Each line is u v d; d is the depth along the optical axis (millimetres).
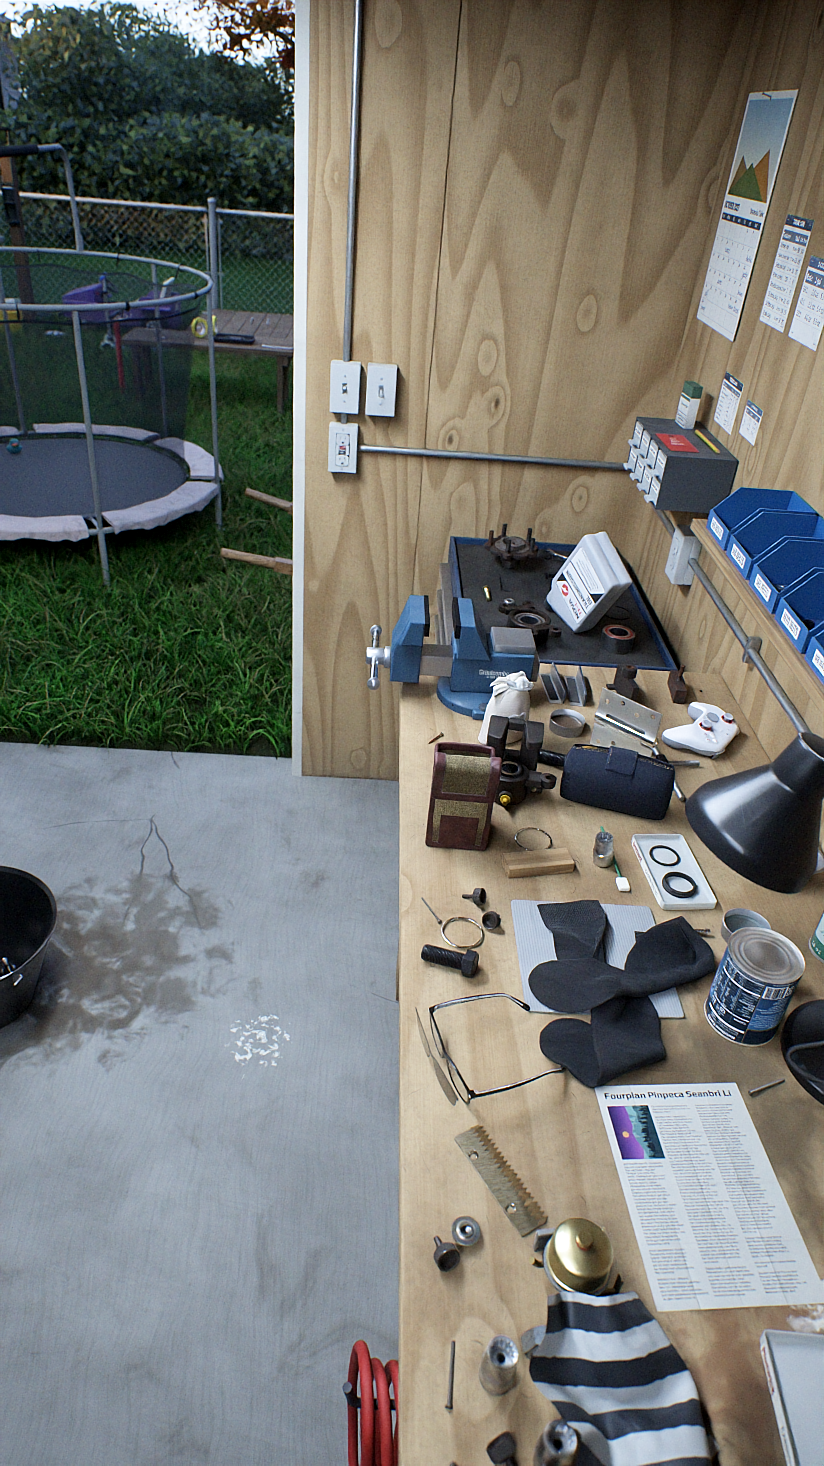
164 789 2884
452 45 1933
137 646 3516
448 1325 827
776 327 1714
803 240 1622
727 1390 800
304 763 2961
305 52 1937
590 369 2295
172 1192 1824
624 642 2029
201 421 5961
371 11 1900
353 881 2601
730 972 1079
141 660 3395
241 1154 1901
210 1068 2064
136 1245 1735
